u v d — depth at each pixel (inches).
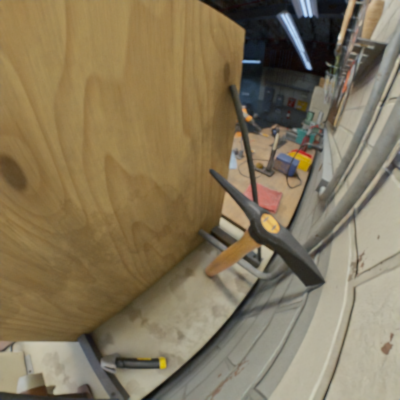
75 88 2.78
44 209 3.79
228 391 3.01
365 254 2.64
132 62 3.55
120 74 3.57
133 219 8.08
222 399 2.71
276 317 5.89
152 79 4.56
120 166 5.86
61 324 6.03
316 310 3.39
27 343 5.75
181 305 13.06
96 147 4.57
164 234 11.37
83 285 6.87
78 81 2.71
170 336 10.60
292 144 52.88
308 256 4.54
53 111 2.65
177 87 5.61
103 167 5.24
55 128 3.00
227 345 8.43
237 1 64.17
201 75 6.01
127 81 3.94
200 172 10.81
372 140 4.27
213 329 11.27
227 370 4.77
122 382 6.40
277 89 215.33
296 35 64.07
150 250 10.96
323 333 2.29
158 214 9.62
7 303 2.69
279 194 26.02
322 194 9.17
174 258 15.10
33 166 2.90
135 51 3.30
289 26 54.80
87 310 7.93
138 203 7.81
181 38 3.94
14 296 3.03
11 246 2.82
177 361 8.77
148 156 6.76
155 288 14.25
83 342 7.77
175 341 10.26
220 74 6.76
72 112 3.18
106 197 6.03
